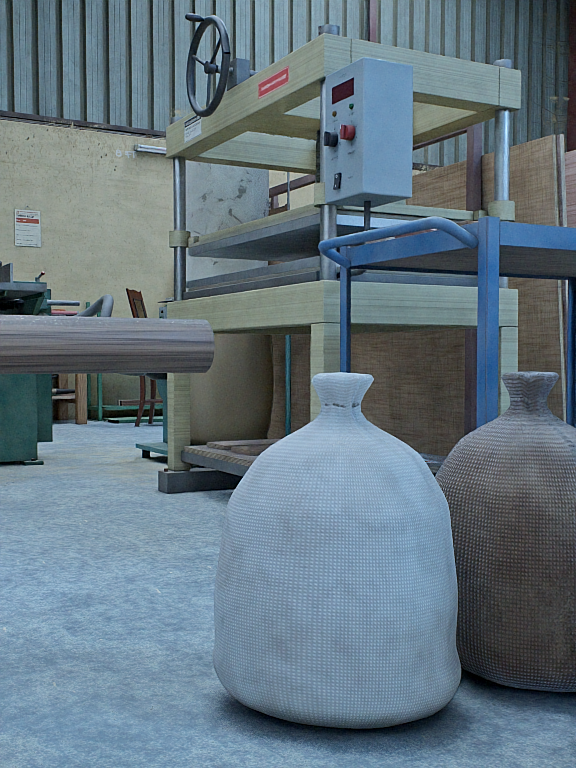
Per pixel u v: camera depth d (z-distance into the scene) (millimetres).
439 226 1828
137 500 3403
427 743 1262
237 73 3069
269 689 1270
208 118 3272
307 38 9079
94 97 8062
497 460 1438
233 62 3086
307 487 1266
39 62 7832
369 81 2416
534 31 10419
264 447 3361
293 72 2731
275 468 1305
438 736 1285
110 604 1968
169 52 8406
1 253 7628
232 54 8703
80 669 1559
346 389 1336
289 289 2773
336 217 2644
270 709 1284
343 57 2610
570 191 3361
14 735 1290
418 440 3896
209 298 3290
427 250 2001
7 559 2411
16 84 7747
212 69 3050
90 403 7957
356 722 1252
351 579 1230
